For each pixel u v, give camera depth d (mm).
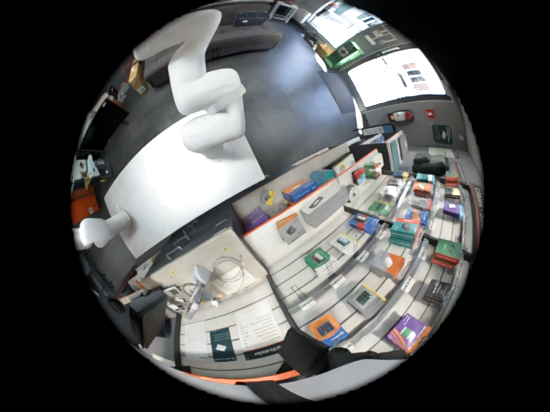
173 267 434
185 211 518
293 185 1091
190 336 304
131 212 384
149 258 1037
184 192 502
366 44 528
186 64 99
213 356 200
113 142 537
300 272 600
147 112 727
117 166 673
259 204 1035
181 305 457
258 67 1081
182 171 481
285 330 331
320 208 652
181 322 403
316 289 469
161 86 686
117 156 642
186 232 851
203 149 279
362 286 324
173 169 462
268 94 1232
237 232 591
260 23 461
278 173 1200
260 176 618
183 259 451
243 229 828
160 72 438
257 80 1138
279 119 1351
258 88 1173
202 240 555
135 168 365
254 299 536
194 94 161
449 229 192
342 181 808
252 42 716
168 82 712
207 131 241
